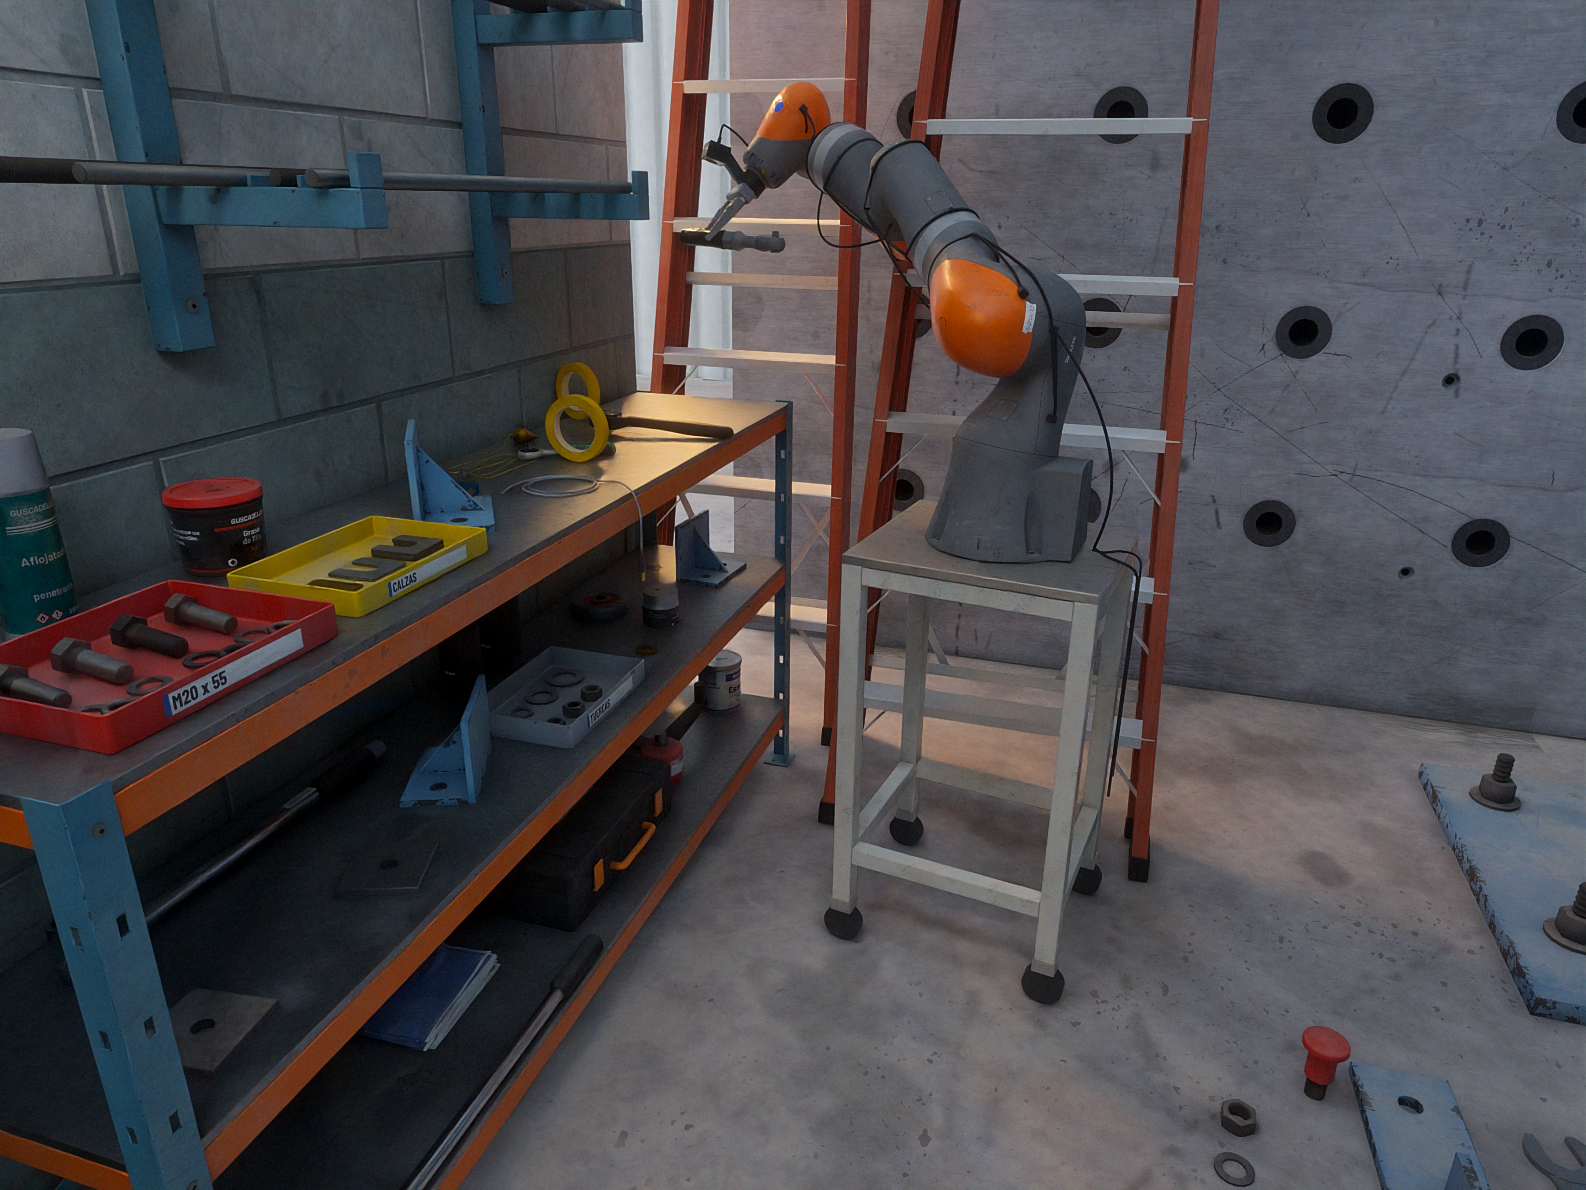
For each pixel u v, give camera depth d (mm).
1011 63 2615
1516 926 1960
